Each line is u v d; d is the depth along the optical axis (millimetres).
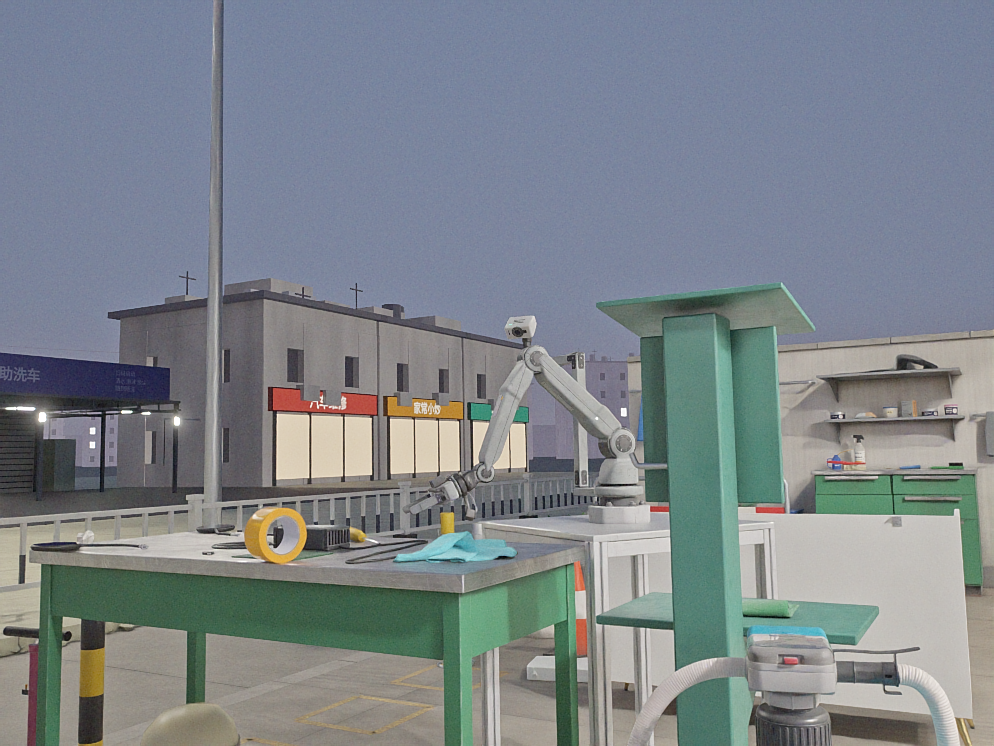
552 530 2245
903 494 6972
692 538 1547
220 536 2509
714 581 1523
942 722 1162
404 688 4112
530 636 5191
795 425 7434
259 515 1855
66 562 2172
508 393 2383
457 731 1623
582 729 3453
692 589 1540
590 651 2079
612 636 3651
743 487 1609
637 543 2145
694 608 1536
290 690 4116
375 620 1737
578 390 2437
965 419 6818
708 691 1514
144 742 2291
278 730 3515
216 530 2552
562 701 2031
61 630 2249
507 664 4541
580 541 2134
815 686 1094
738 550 1590
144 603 2062
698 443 1554
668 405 1586
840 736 3310
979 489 6737
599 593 2076
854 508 6683
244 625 1904
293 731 3499
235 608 1921
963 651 3067
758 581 2359
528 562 1842
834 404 7294
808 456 7364
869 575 3222
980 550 6403
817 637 1175
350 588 1772
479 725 3530
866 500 6646
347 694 4028
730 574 1535
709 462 1542
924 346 6996
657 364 1706
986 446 6638
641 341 1726
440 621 1664
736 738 1504
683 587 1548
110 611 2117
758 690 1197
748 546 3427
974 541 6279
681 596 1549
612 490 2426
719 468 1533
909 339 7025
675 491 1568
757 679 1114
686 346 1577
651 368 1712
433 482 2318
